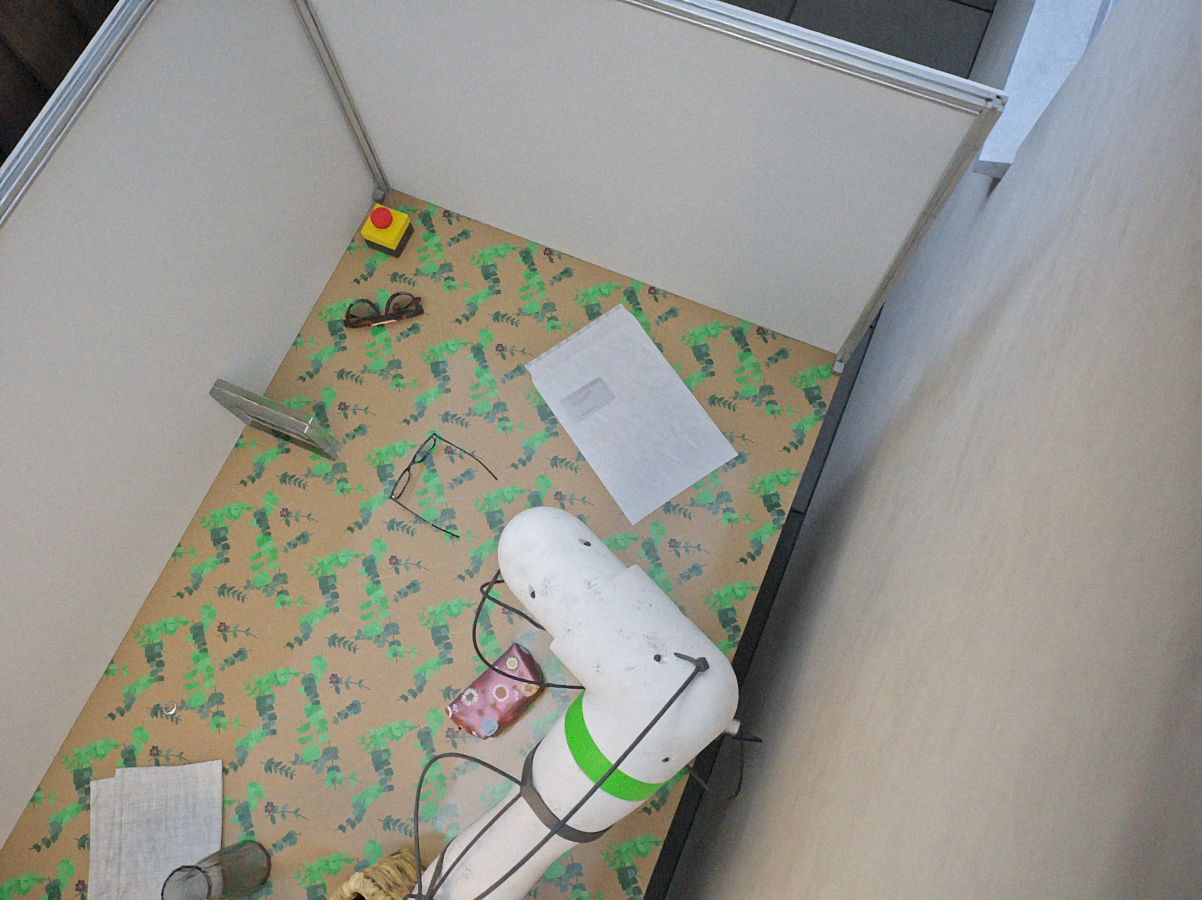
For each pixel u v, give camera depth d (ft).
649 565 4.981
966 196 5.969
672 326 5.404
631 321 5.402
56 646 4.423
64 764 4.763
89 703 4.851
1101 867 1.481
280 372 5.391
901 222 3.959
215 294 4.536
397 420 5.278
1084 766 1.656
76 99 3.230
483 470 5.172
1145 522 1.793
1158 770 1.433
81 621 4.533
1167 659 1.529
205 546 5.088
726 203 4.371
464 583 4.982
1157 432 1.897
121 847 4.620
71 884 4.589
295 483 5.182
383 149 5.310
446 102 4.575
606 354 5.354
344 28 4.355
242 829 4.641
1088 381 2.409
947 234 6.133
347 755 4.732
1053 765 1.770
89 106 3.375
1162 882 1.319
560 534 2.899
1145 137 2.766
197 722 4.805
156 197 3.884
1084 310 2.675
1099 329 2.486
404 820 4.629
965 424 3.538
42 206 3.347
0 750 4.331
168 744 4.776
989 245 4.515
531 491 5.126
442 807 4.642
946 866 2.077
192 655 4.910
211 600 4.996
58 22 3.654
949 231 6.096
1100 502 2.035
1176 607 1.565
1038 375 2.862
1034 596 2.191
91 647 4.699
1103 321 2.480
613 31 3.608
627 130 4.164
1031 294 3.341
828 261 4.467
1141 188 2.613
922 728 2.615
